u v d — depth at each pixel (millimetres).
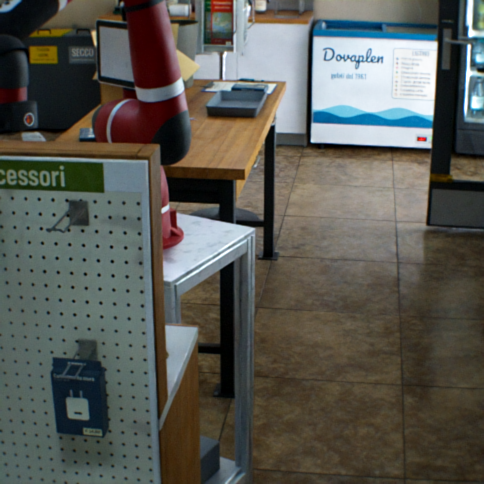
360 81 6344
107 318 1563
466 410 3314
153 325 1598
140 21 1936
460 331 3918
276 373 3588
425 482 2901
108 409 1629
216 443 2682
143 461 1660
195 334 1997
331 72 6350
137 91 2043
